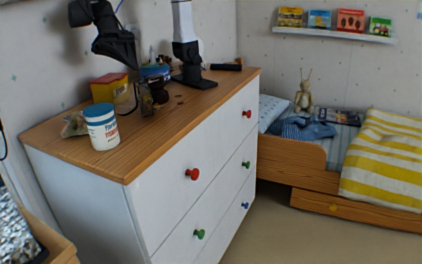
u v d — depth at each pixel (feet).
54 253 1.288
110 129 1.742
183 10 2.582
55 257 1.265
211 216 2.920
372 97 5.478
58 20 2.251
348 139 4.639
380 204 3.623
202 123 2.338
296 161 4.211
